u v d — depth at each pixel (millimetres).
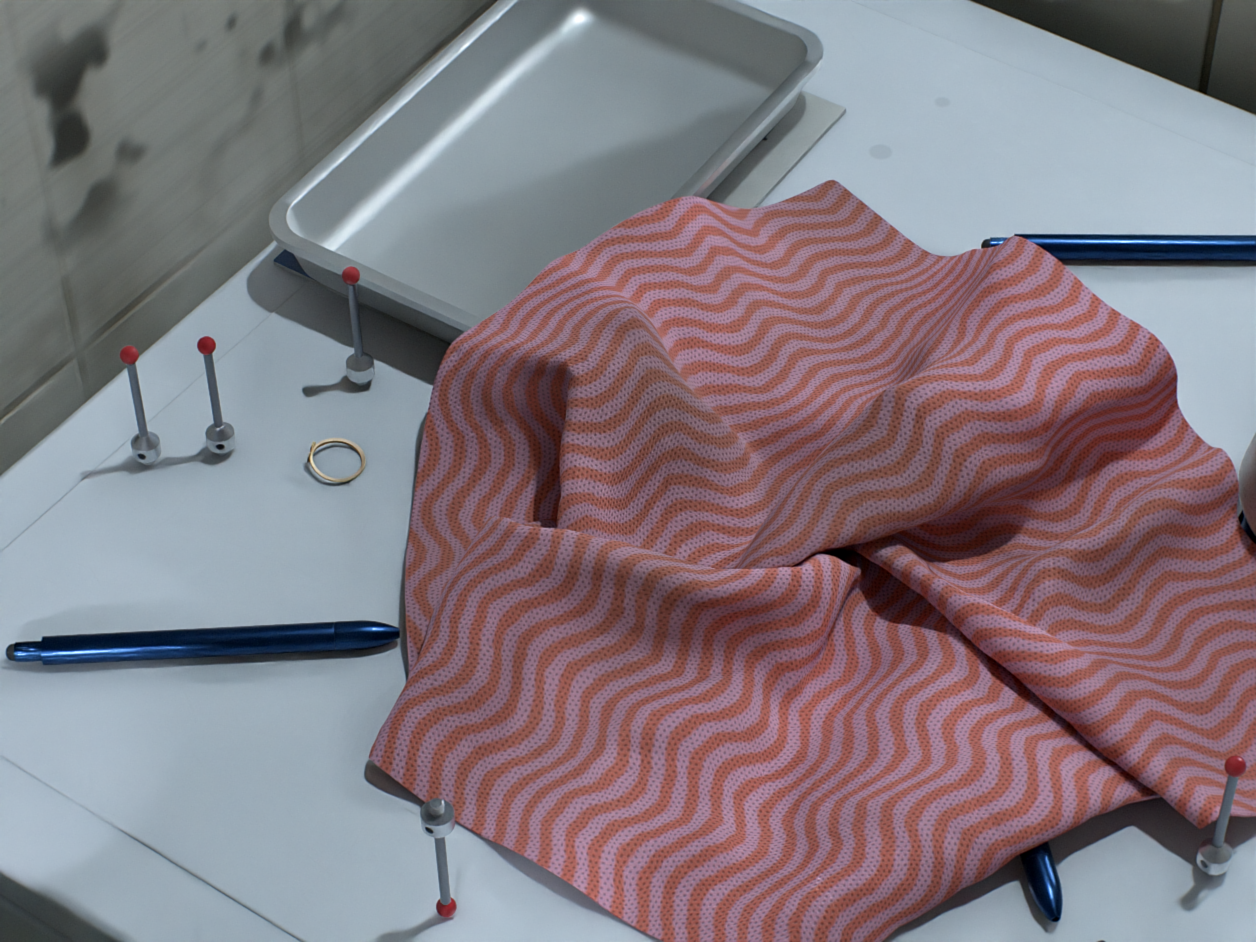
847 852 954
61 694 1034
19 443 1259
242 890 975
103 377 1291
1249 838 987
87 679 1039
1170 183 1220
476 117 1243
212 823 994
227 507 1096
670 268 1137
